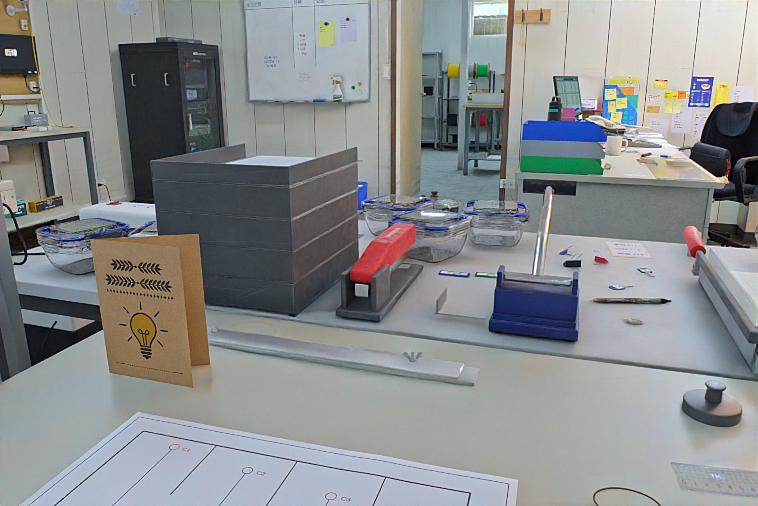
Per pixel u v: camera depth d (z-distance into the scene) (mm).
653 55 4306
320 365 774
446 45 9958
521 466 566
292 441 608
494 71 9782
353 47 4998
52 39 4426
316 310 988
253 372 755
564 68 4527
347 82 5095
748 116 3764
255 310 988
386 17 4844
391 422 642
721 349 832
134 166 5216
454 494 528
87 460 575
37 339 1771
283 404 679
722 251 1319
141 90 4989
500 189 4917
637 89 4329
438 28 9928
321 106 5240
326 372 755
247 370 760
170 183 971
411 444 603
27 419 646
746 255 1287
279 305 964
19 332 947
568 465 567
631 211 2398
